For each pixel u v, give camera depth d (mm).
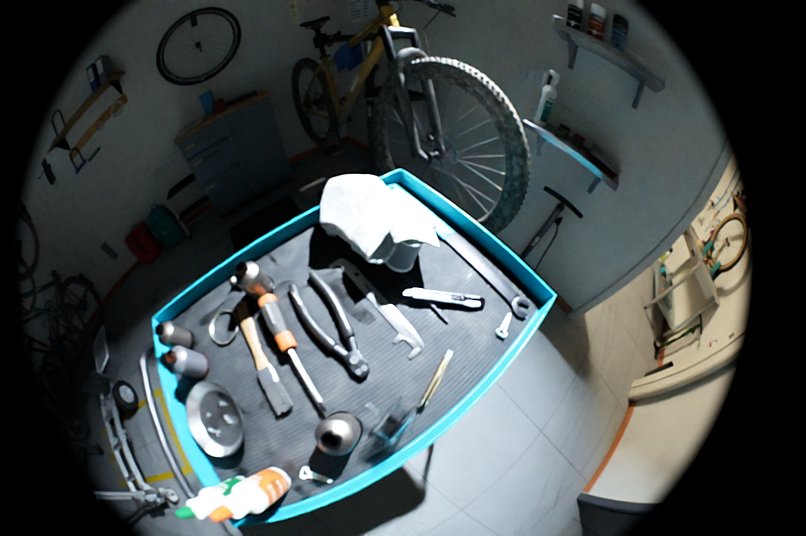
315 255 377
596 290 834
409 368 272
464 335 295
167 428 628
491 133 970
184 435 163
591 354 910
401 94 554
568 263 961
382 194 391
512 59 572
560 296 1098
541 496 451
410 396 250
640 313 985
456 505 544
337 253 379
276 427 219
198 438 163
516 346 269
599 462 436
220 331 293
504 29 466
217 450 163
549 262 1086
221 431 190
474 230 386
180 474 110
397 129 1566
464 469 671
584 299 933
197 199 1571
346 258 372
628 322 970
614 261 674
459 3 475
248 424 215
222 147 1153
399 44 950
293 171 1959
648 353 758
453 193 1511
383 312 316
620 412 597
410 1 613
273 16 762
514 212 561
